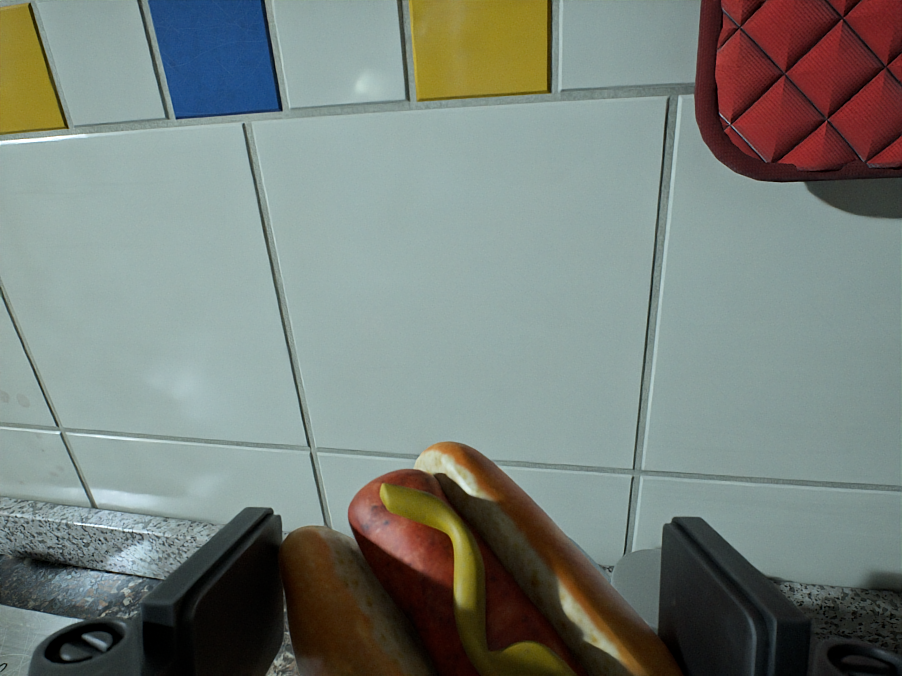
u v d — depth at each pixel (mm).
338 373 323
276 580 111
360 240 285
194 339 334
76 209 311
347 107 259
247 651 97
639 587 223
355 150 266
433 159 260
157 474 393
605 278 268
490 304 286
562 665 90
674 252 256
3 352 373
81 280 332
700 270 257
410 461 341
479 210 266
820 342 260
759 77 193
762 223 243
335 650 96
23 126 295
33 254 331
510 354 296
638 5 218
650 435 300
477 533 113
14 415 398
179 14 254
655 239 256
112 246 317
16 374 379
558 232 263
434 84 246
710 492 308
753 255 250
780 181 209
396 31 239
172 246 309
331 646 96
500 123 248
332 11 241
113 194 302
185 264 313
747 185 238
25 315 354
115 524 404
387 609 106
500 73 238
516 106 243
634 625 102
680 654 100
